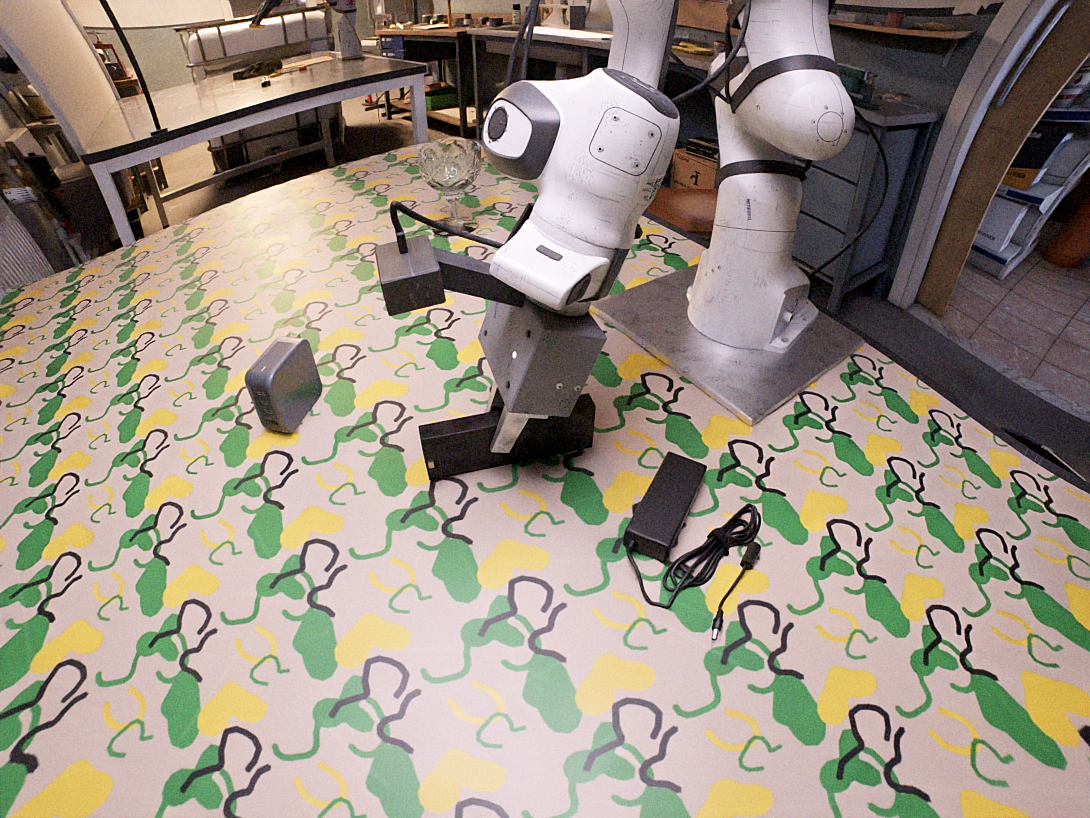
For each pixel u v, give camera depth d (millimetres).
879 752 364
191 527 543
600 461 617
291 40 3002
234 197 3337
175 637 445
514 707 421
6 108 2228
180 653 433
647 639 464
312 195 1242
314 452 628
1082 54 1457
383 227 1070
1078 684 394
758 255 668
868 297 2284
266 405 615
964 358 1967
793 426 653
